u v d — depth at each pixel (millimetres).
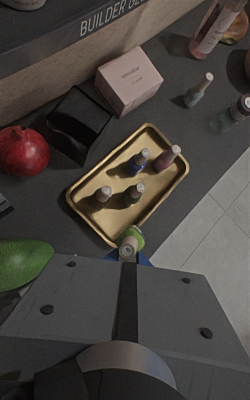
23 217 379
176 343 126
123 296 152
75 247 394
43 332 122
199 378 123
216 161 537
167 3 504
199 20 613
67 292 151
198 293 170
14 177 389
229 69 613
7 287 305
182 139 520
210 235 1515
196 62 583
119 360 108
